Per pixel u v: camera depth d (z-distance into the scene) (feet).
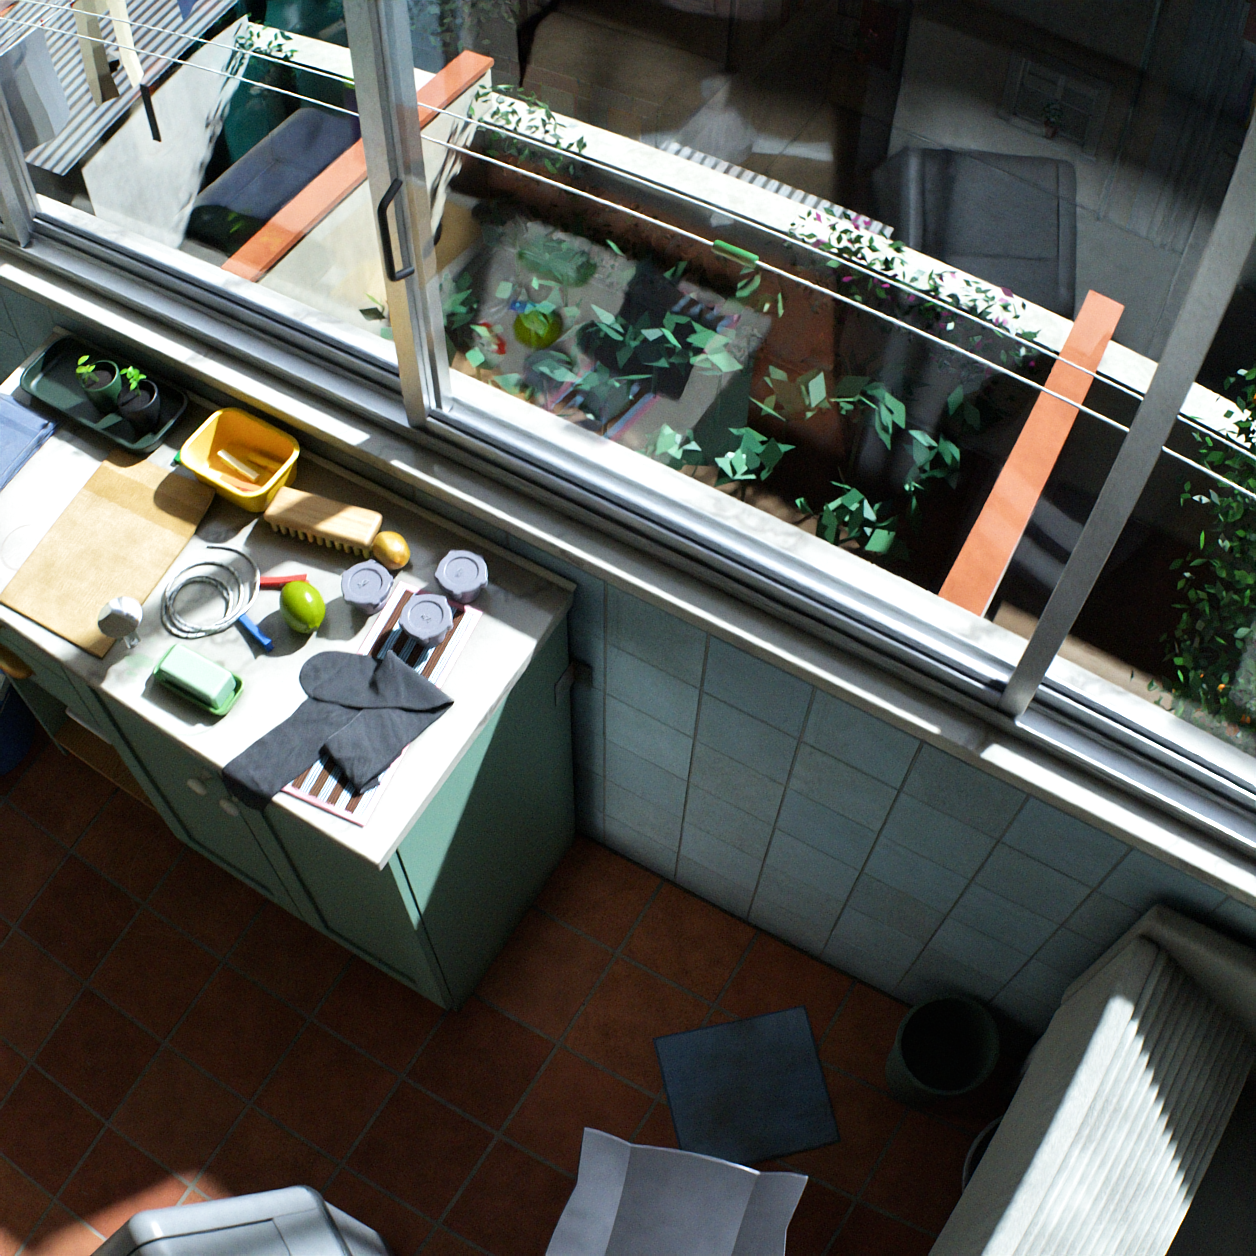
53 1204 6.985
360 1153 7.284
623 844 8.132
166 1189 7.101
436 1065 7.582
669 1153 5.272
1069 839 5.380
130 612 5.606
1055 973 6.411
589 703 6.840
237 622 5.854
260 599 5.916
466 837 6.298
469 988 7.700
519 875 7.514
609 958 7.942
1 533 6.111
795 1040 7.661
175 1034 7.627
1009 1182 4.917
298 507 6.007
